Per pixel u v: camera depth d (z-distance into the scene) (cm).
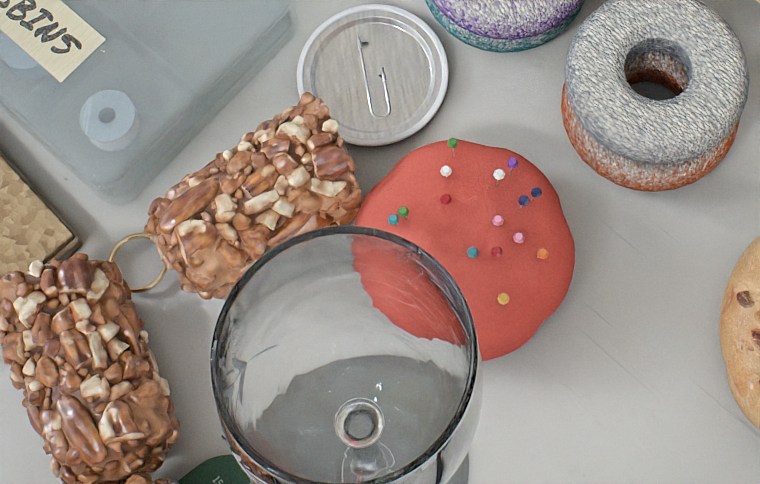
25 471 48.7
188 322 50.7
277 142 49.0
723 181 52.4
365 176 52.9
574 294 50.8
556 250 48.2
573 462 48.3
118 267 51.7
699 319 50.2
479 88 54.2
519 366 49.7
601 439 48.6
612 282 50.9
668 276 50.9
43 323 46.5
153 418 46.2
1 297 47.6
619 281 50.9
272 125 49.9
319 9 55.9
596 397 49.2
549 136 53.3
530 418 49.0
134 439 45.4
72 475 45.3
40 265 47.3
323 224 49.3
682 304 50.5
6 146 53.8
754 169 52.5
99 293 47.5
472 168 49.1
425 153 49.7
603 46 50.5
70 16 52.5
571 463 48.3
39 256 50.7
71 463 45.1
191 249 47.7
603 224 51.8
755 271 48.3
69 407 45.6
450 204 48.3
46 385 46.1
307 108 50.1
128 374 46.4
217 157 49.8
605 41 50.6
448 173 48.4
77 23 52.3
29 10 52.6
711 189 52.3
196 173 49.6
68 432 45.3
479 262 47.3
